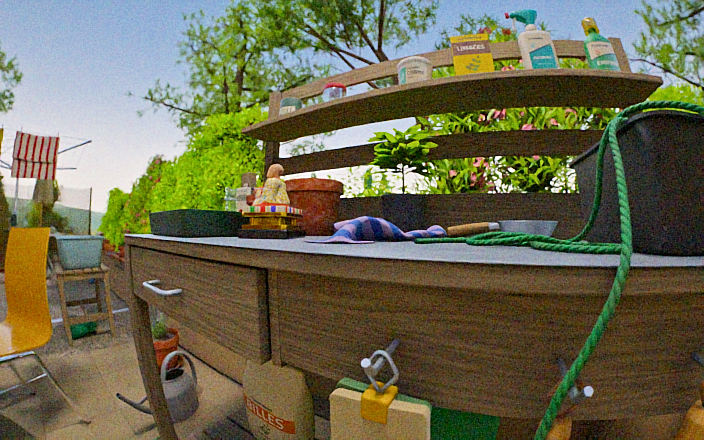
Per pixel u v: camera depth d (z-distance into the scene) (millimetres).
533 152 562
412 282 188
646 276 106
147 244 428
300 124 797
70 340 1120
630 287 113
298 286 267
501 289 158
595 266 125
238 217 531
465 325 189
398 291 216
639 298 121
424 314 205
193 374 1036
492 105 596
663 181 129
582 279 131
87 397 750
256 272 278
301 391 577
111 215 4002
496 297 178
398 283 194
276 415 570
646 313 117
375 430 177
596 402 130
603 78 352
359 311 234
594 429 438
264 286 288
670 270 96
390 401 176
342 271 217
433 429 386
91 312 1773
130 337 1504
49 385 684
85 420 591
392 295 219
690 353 87
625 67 383
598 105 461
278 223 459
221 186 2126
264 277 289
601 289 124
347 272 214
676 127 109
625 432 407
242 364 1192
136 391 941
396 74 741
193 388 950
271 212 447
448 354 195
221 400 1043
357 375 235
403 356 213
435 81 534
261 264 263
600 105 458
